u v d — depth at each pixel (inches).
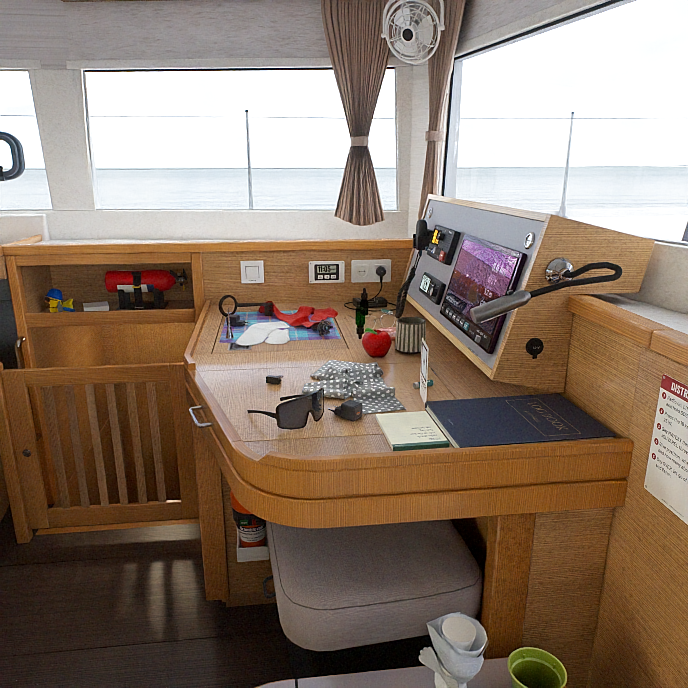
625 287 48.58
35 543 81.47
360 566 46.98
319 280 85.87
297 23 84.73
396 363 59.98
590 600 46.24
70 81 88.69
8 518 87.27
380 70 84.52
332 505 39.61
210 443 51.11
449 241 66.09
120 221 94.49
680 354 35.25
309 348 64.98
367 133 87.03
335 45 83.75
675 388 36.60
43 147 90.82
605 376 44.45
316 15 84.29
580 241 46.94
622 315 41.55
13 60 86.79
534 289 47.65
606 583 45.36
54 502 90.80
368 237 93.05
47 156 91.27
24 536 81.04
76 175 92.56
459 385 53.93
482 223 59.92
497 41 68.89
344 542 50.11
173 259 82.54
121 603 70.24
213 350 64.31
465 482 40.37
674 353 35.77
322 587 44.67
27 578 74.53
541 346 48.77
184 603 70.23
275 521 40.56
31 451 78.05
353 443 42.64
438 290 66.71
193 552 79.52
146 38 86.41
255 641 64.59
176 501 82.98
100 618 67.91
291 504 39.70
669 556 37.88
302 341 67.58
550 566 44.79
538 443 40.95
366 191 89.28
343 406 46.38
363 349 64.60
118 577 74.69
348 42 83.46
